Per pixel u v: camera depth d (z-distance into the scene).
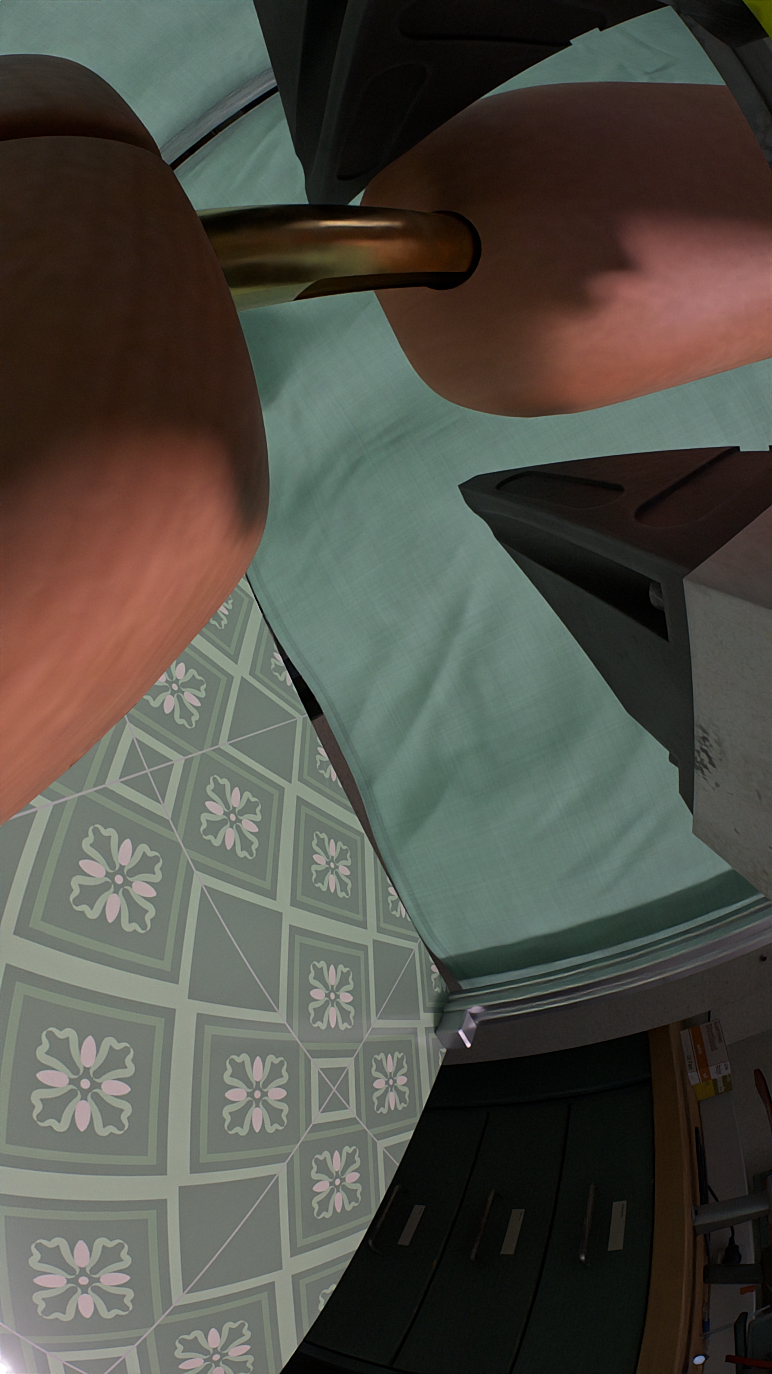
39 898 0.106
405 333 0.067
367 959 0.220
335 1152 0.132
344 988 0.195
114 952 0.118
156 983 0.124
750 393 0.172
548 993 0.223
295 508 0.279
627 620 0.051
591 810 0.230
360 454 0.262
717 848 0.050
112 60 0.133
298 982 0.175
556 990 0.221
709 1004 0.529
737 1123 0.581
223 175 0.273
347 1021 0.184
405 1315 0.229
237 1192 0.092
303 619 0.281
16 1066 0.072
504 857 0.249
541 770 0.243
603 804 0.228
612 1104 0.519
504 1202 0.407
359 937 0.224
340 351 0.250
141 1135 0.086
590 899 0.232
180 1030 0.120
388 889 0.268
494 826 0.252
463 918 0.260
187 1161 0.090
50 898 0.109
